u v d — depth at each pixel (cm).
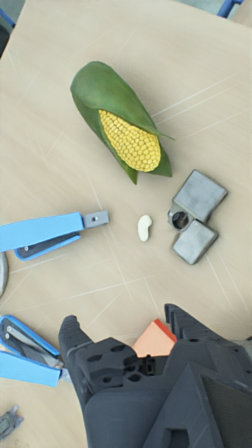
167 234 34.1
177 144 33.9
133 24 37.0
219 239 31.5
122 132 30.9
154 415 10.5
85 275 38.9
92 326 38.2
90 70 33.0
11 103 46.2
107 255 37.6
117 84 32.3
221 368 11.5
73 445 38.9
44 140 42.9
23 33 45.6
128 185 36.6
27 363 36.3
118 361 12.0
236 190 30.9
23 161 44.6
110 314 37.1
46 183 42.5
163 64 35.1
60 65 42.1
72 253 40.0
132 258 36.0
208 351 12.1
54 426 40.3
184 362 11.6
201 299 32.1
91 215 36.8
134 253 35.9
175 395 9.4
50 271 41.6
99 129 32.2
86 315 38.6
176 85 34.2
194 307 32.4
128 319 35.9
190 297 32.7
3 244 35.3
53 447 40.3
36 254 41.4
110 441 10.7
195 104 33.2
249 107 30.6
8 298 45.0
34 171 43.6
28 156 44.2
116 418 10.5
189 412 8.3
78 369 13.4
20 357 36.5
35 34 44.4
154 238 34.8
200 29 33.2
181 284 33.2
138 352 33.8
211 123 32.3
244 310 30.2
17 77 45.8
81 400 13.8
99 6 39.4
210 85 32.5
